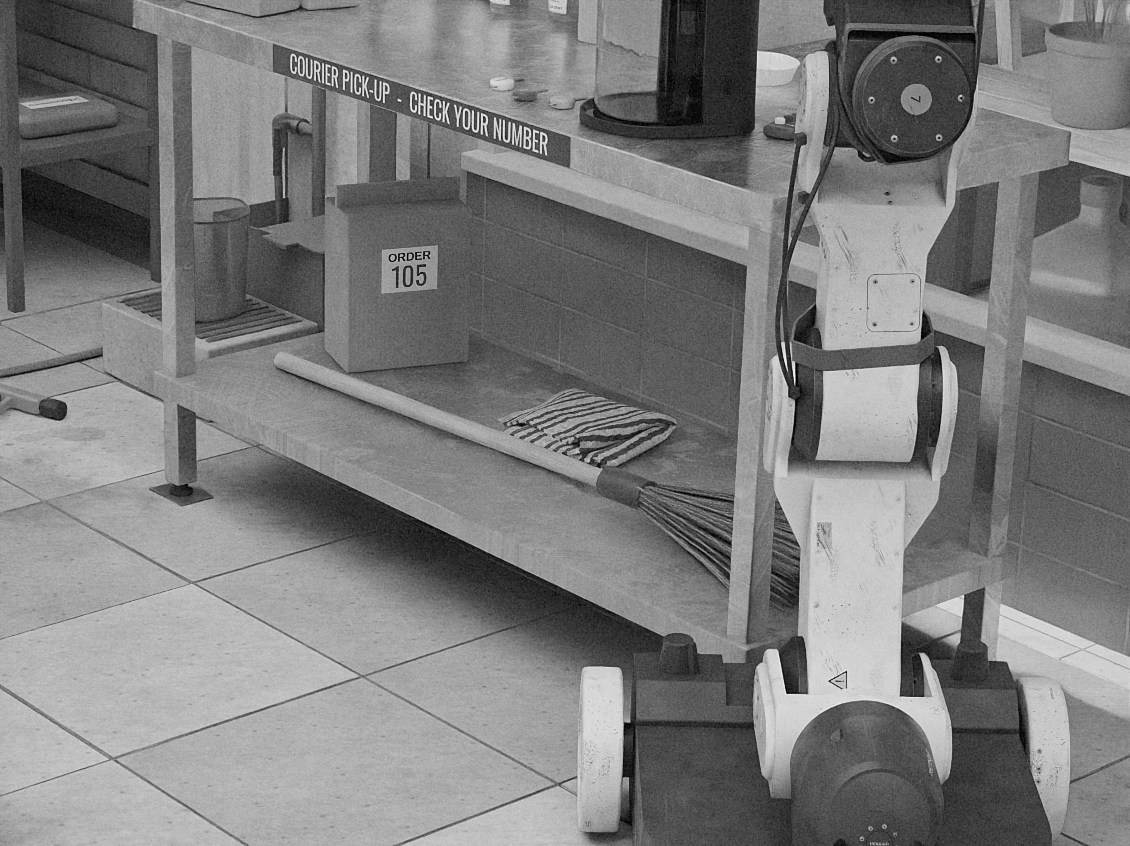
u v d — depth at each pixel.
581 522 3.956
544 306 4.882
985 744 3.427
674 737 3.420
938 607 4.224
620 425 4.191
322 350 4.598
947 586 3.820
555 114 3.699
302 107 5.145
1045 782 3.451
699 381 4.630
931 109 2.825
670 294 4.639
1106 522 4.056
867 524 3.204
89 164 5.910
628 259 4.697
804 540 3.245
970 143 3.626
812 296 4.400
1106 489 4.044
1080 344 4.071
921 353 3.119
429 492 4.043
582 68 3.941
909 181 3.100
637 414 4.263
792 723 3.121
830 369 3.117
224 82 5.310
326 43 4.036
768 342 3.464
